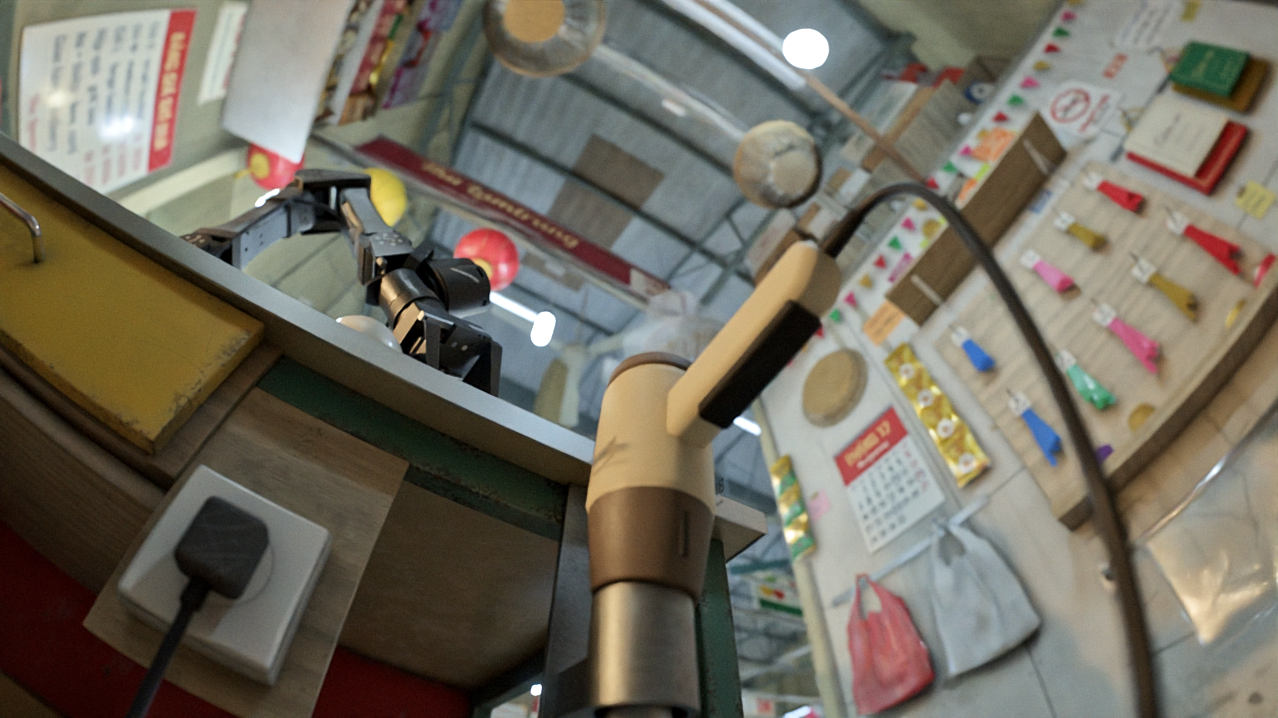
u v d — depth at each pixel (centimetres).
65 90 57.8
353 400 32.6
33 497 27.2
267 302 29.6
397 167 189.3
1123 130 89.0
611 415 30.4
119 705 37.8
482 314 814.6
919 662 95.7
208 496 19.0
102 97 71.5
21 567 37.7
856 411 167.7
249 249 49.0
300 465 26.6
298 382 30.7
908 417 143.6
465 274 53.3
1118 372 79.6
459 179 225.0
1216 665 34.9
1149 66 78.3
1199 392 54.3
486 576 48.1
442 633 59.2
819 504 163.5
